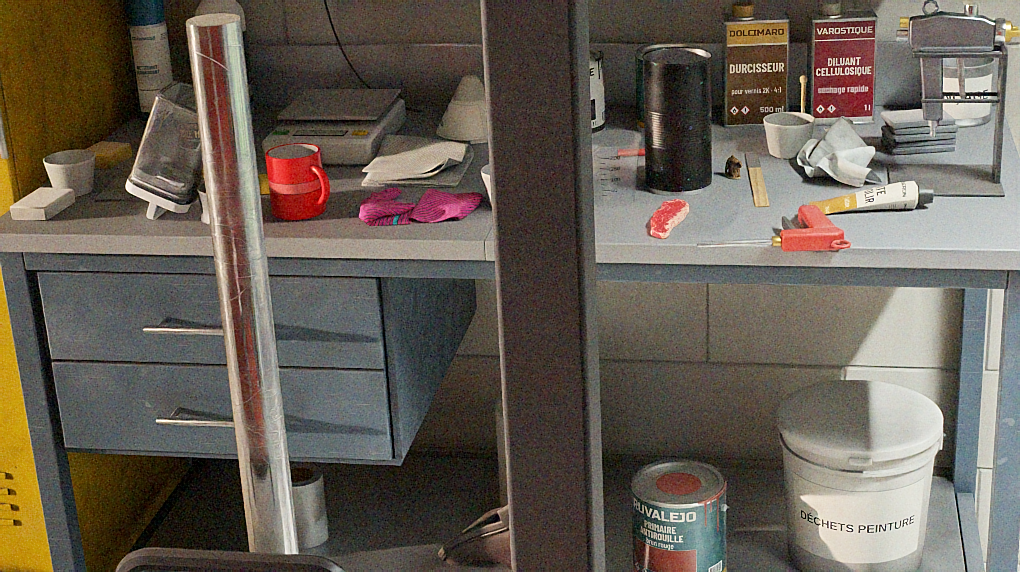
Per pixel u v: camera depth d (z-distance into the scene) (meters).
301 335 2.479
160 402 2.564
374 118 2.724
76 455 2.876
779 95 2.765
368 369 2.490
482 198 2.479
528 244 0.634
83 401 2.587
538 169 0.622
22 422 2.794
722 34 2.776
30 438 2.625
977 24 2.374
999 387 2.336
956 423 3.016
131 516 3.115
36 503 2.850
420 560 2.896
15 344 2.565
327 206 2.506
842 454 2.639
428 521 3.020
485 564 2.874
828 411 2.772
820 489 2.695
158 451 2.617
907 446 2.639
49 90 2.747
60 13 2.782
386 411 2.504
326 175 2.423
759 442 3.158
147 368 2.545
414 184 2.575
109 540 3.019
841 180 2.470
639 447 3.205
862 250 2.248
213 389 2.539
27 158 2.676
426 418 3.261
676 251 2.293
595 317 0.669
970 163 2.552
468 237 2.353
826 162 2.491
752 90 2.763
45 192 2.562
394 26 2.975
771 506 3.012
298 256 2.394
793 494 2.759
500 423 2.891
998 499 2.383
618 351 3.138
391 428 2.645
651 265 2.339
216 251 1.008
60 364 2.569
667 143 2.449
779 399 3.118
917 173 2.504
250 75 2.973
